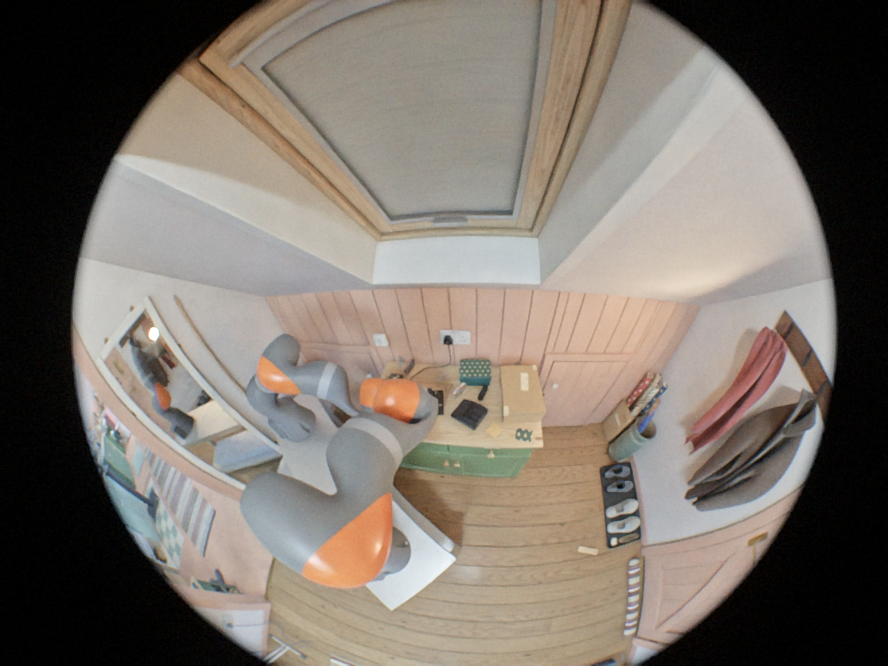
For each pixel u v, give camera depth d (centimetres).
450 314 106.3
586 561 78.0
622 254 43.8
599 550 81.5
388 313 109.2
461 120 32.4
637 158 16.8
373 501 23.7
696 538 32.0
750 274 25.8
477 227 78.8
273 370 56.7
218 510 84.4
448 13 8.3
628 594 42.3
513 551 95.8
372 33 10.6
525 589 72.0
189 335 59.3
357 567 14.3
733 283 36.7
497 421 98.6
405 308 105.8
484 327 107.6
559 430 162.6
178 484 78.7
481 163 46.2
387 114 29.8
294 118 23.5
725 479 31.7
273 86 13.7
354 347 127.8
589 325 98.3
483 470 124.7
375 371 140.9
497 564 89.8
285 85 15.3
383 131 34.5
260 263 54.2
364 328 118.2
